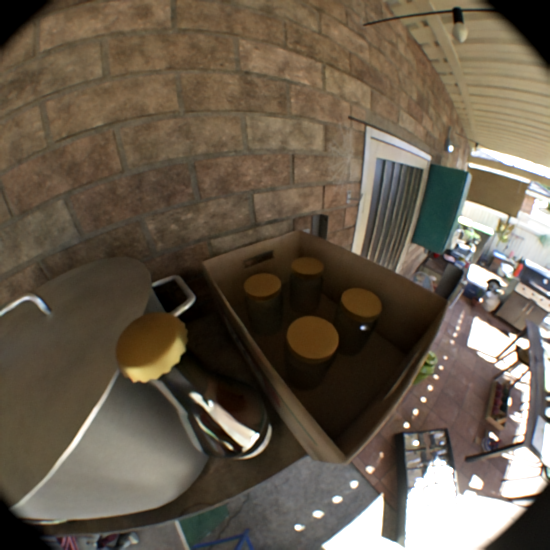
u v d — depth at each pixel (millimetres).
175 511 112
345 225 604
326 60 266
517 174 1067
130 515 88
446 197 809
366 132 439
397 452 900
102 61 109
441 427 944
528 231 1803
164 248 331
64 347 81
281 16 170
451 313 2064
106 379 74
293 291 507
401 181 718
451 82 477
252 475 168
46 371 62
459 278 226
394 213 798
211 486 151
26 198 139
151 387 114
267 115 300
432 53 329
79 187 195
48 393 53
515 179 1148
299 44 223
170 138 240
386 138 497
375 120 441
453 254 1932
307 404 252
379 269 306
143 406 99
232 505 737
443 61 345
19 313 103
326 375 293
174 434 126
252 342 191
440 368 1443
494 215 2570
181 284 220
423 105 529
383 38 263
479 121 759
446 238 900
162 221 304
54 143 136
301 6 161
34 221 162
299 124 339
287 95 292
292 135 346
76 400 57
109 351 89
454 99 644
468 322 1838
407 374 149
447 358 1512
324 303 455
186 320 441
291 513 676
